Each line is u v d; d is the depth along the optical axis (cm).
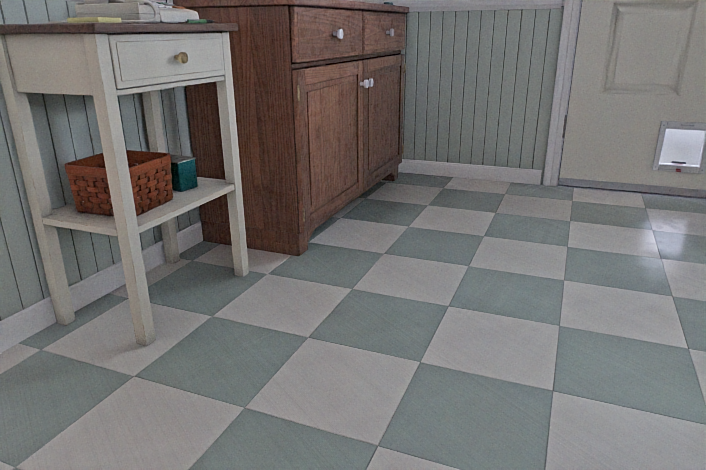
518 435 108.0
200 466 101.2
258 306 159.4
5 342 138.5
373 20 225.0
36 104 139.4
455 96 281.6
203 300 163.3
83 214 140.6
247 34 172.8
